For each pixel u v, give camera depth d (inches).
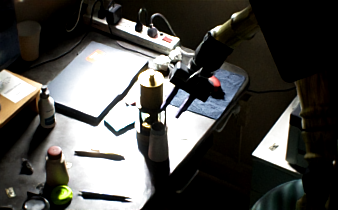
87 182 90.79
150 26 107.12
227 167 128.41
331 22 56.06
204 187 130.40
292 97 114.74
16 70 105.04
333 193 63.26
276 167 99.47
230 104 100.29
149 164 92.79
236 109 118.13
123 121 97.17
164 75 104.25
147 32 107.54
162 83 90.40
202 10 114.51
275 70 113.64
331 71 100.03
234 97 101.14
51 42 109.30
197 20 116.01
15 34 95.18
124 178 91.22
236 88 102.18
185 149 94.53
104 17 110.81
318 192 72.50
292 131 95.81
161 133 90.65
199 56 85.61
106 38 109.92
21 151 94.35
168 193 93.66
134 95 101.44
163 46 106.64
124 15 123.00
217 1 112.23
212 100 100.55
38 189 90.04
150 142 91.81
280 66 55.71
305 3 55.72
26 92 96.23
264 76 115.29
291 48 55.53
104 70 103.65
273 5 55.72
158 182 90.77
